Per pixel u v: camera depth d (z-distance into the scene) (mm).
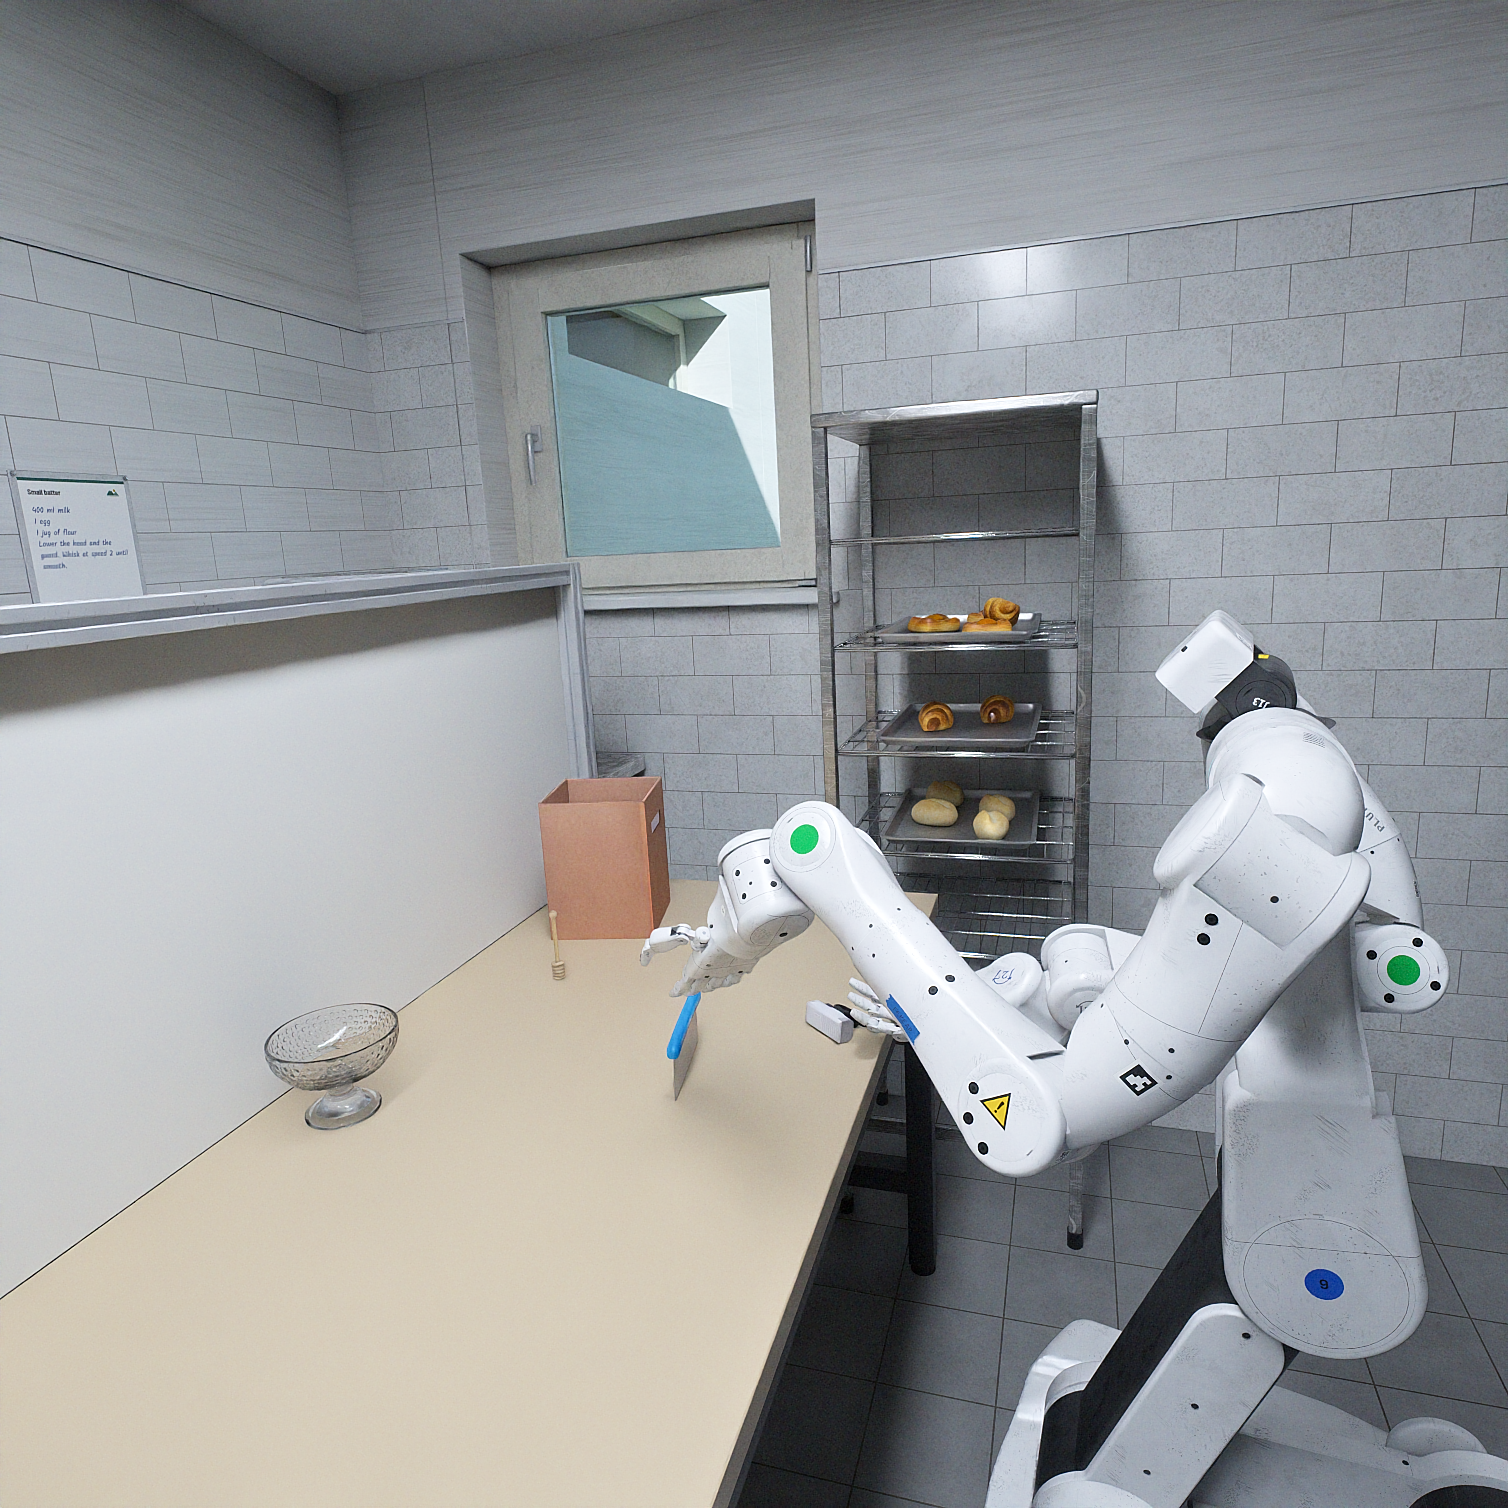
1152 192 2006
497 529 2652
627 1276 923
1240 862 650
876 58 2103
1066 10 1984
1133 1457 1005
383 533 2668
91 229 1870
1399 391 1953
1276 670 828
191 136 2077
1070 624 2198
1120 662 2211
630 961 1622
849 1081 1233
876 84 2113
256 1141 1170
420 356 2554
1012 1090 760
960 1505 1501
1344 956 847
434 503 2631
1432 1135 2226
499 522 2661
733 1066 1282
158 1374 839
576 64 2288
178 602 1064
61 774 985
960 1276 1960
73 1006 1001
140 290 1966
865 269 2197
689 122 2241
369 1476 735
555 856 1693
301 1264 961
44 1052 973
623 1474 727
